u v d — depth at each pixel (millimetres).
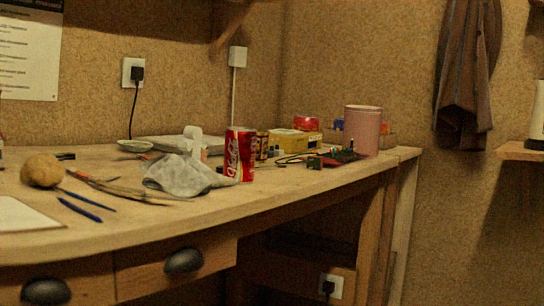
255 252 1803
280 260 1753
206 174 1062
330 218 2036
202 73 1823
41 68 1269
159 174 1006
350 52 2110
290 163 1431
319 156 1521
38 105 1258
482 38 1746
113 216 792
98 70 1439
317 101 2148
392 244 1903
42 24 1274
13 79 1191
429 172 1898
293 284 1717
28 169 843
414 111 1959
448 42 1775
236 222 1004
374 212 1643
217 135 1889
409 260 1876
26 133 1218
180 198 904
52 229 660
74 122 1358
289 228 2112
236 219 972
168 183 1001
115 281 730
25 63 1226
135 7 1562
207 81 1846
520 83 1791
